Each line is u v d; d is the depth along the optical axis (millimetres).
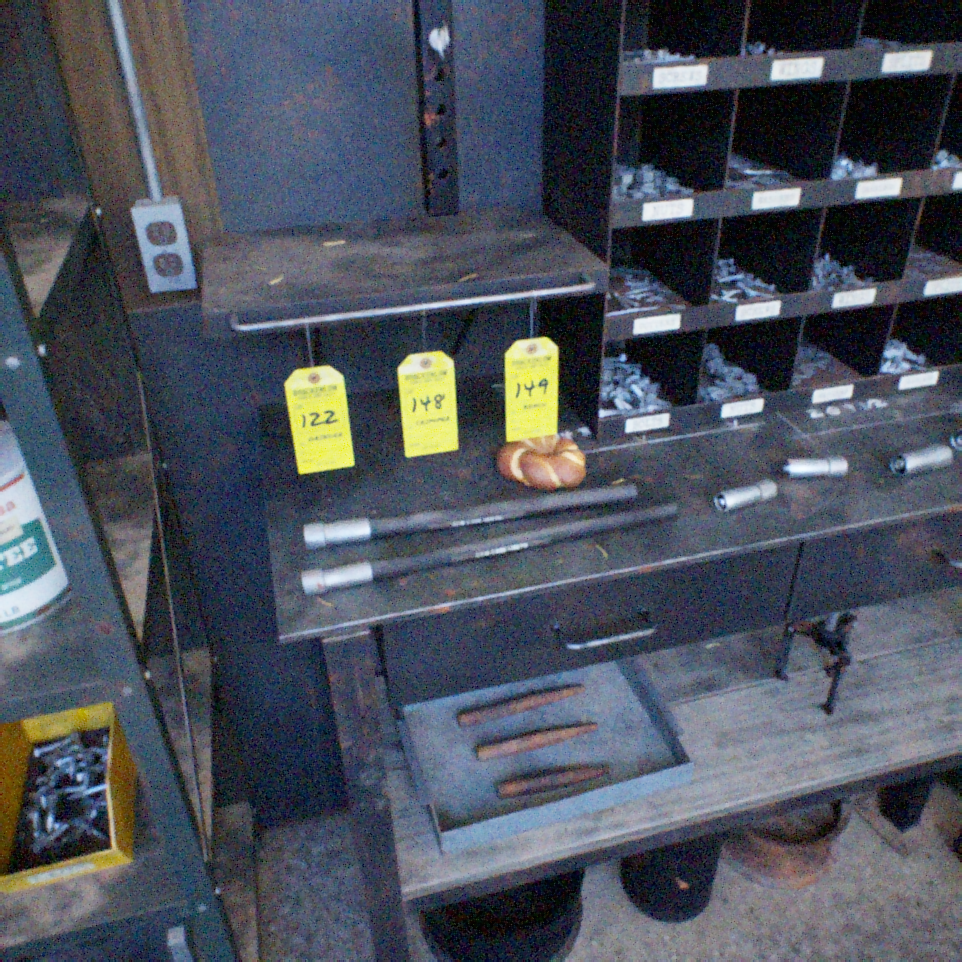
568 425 1160
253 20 983
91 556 768
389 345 1236
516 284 934
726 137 960
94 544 762
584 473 1032
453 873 1204
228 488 1288
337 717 967
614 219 966
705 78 909
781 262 1133
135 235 1072
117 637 820
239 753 1559
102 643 819
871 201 1149
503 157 1139
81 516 745
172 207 1020
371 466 1082
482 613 953
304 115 1049
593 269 949
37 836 1100
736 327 1269
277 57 1009
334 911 1576
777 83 933
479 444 1122
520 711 1430
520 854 1227
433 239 1051
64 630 910
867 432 1126
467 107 1094
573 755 1366
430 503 1008
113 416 1105
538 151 1147
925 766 1378
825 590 1088
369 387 1262
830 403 1193
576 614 994
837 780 1333
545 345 946
